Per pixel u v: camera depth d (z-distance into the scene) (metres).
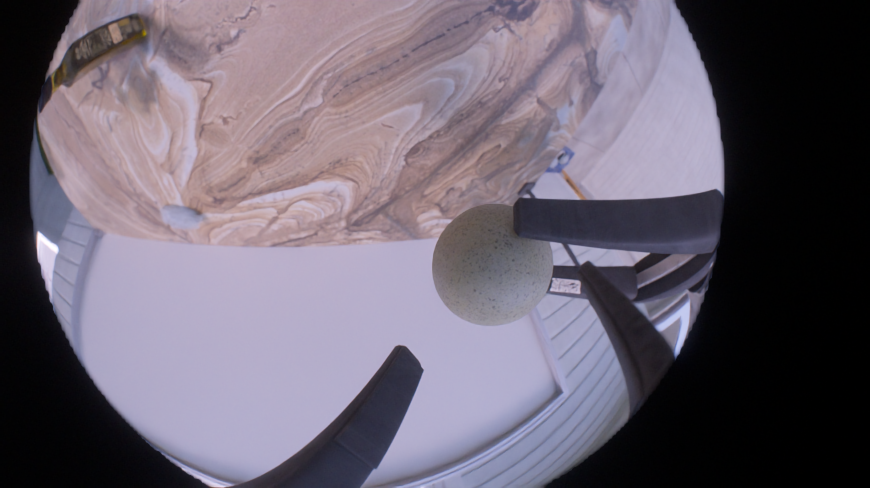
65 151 0.172
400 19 0.255
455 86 0.351
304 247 0.660
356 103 0.346
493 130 0.445
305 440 0.262
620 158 2.090
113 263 0.373
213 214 0.470
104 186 0.300
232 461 0.145
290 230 0.580
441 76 0.333
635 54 1.059
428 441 0.293
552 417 0.371
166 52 0.196
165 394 0.207
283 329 0.464
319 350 0.447
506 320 0.058
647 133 1.580
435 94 0.358
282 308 0.505
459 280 0.061
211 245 0.571
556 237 0.052
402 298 0.600
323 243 0.666
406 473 0.215
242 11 0.201
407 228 0.692
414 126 0.402
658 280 0.052
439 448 0.275
